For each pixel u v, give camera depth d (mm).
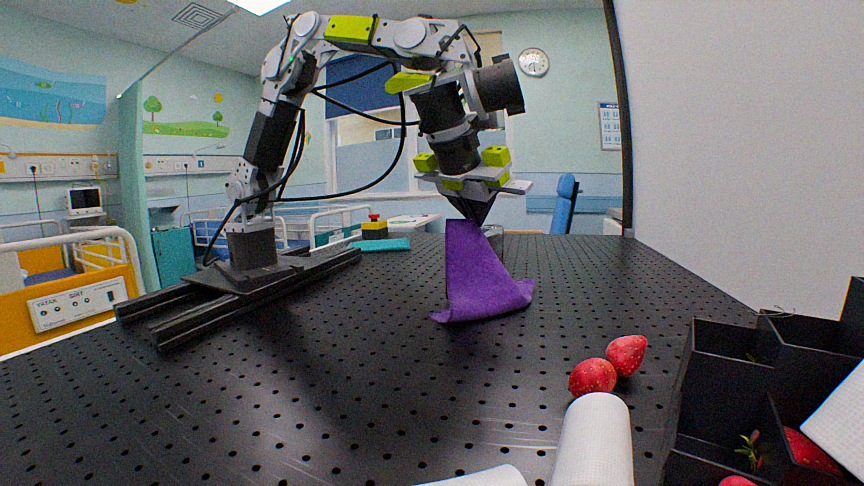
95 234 714
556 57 2387
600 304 394
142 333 308
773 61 224
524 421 197
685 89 448
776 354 105
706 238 421
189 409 190
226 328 354
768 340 119
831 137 169
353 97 3085
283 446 171
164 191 2497
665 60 506
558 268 592
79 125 1615
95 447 129
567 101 2438
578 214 2581
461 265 437
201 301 447
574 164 2521
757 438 99
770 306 252
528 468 151
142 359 249
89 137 1707
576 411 154
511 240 912
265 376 257
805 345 118
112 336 287
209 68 2823
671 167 560
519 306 404
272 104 422
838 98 157
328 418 207
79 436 133
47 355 218
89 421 149
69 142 1559
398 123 546
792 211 224
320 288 535
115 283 769
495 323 375
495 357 301
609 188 2445
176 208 2516
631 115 794
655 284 439
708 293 364
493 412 212
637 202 810
